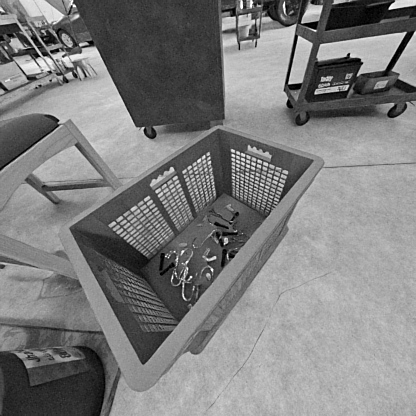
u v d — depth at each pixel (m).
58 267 0.563
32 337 0.564
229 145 0.597
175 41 0.832
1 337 0.575
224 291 0.256
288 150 0.454
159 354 0.218
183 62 0.897
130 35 0.824
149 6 0.745
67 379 0.382
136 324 0.286
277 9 3.877
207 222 0.752
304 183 0.373
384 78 1.047
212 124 1.190
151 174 0.470
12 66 2.443
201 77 0.946
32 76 2.897
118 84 0.998
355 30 0.783
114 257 0.500
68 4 6.705
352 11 0.786
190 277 0.589
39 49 2.686
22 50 2.774
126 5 0.747
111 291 0.305
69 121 0.603
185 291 0.582
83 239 0.397
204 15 0.757
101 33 0.824
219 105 1.060
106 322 0.248
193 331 0.229
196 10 0.746
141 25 0.794
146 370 0.210
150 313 0.390
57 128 0.568
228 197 0.830
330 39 0.811
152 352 0.258
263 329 0.506
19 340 0.563
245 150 0.566
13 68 2.460
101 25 0.802
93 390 0.427
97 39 0.843
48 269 0.547
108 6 0.752
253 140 0.509
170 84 0.983
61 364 0.393
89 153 0.685
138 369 0.211
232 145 0.586
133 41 0.841
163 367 0.210
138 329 0.278
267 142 0.489
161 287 0.600
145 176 0.458
